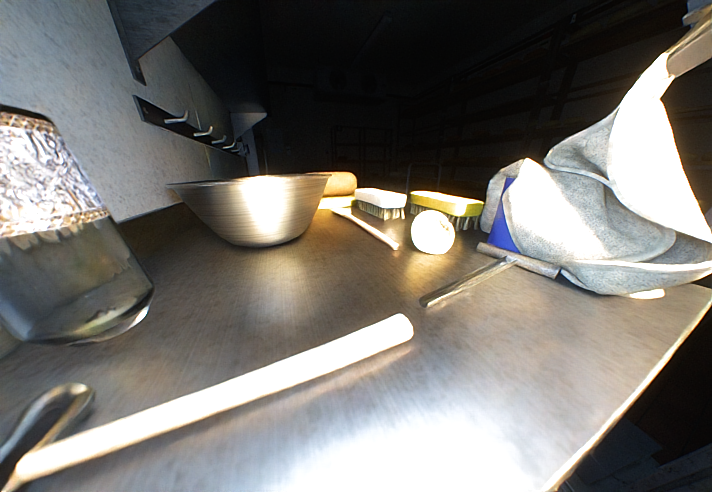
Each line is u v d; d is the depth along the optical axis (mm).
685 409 722
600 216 161
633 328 125
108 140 232
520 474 65
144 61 321
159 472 67
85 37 209
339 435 80
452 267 220
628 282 139
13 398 88
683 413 710
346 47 2558
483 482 64
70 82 188
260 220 230
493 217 296
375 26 2123
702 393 772
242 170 1186
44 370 103
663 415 711
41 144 86
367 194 461
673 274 117
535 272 200
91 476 64
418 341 126
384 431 81
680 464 292
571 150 190
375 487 64
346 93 3099
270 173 3639
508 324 136
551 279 190
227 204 204
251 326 141
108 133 233
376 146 4035
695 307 141
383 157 4291
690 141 1259
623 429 510
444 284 188
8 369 102
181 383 99
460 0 1765
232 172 916
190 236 352
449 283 173
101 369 105
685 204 135
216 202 202
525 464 67
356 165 4166
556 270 182
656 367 98
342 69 2931
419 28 2179
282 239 277
